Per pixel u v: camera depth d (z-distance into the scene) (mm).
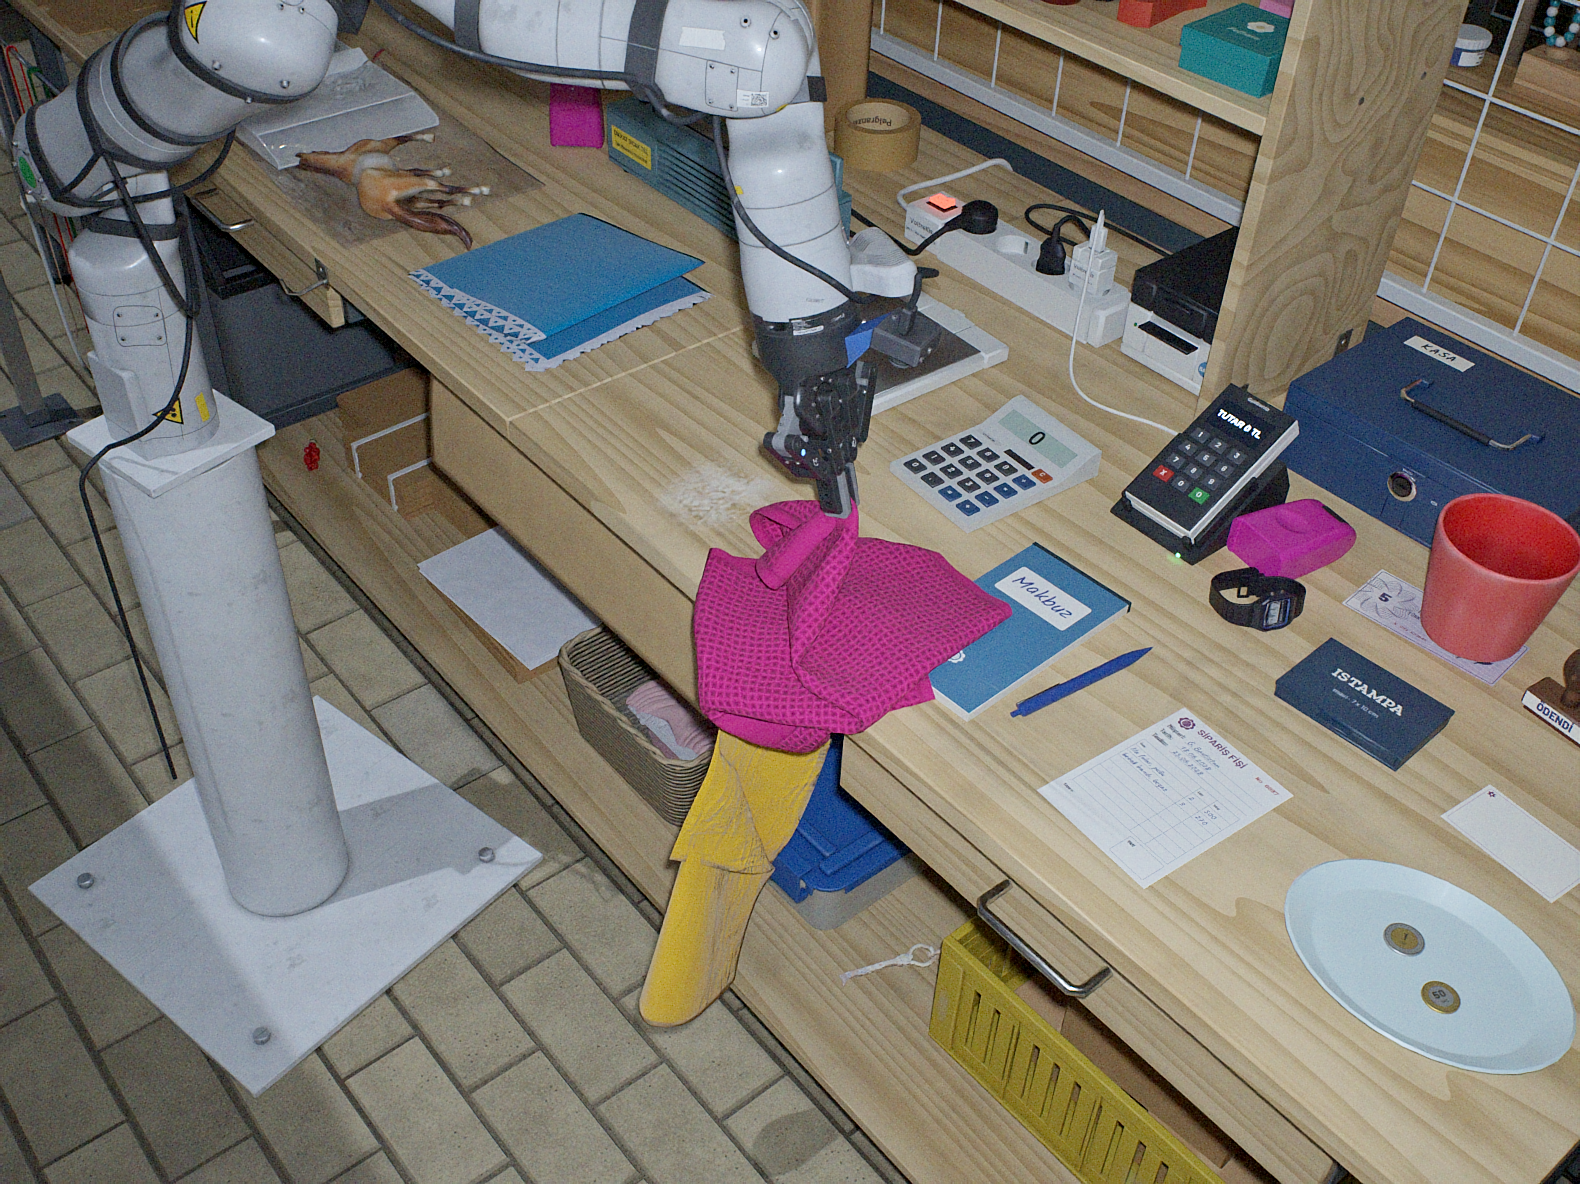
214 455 1495
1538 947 999
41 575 2383
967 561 1295
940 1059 1600
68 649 2264
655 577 1431
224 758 1723
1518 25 3300
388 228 1688
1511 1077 944
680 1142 1712
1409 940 1011
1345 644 1233
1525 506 1221
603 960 1889
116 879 1940
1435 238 1567
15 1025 1795
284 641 1680
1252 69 1273
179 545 1529
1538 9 4397
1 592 2351
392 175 1637
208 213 1847
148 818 2015
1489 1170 898
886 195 1784
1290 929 1003
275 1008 1808
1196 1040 1035
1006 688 1171
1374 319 1659
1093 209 1942
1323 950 1005
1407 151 1403
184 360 1380
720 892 1384
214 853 1976
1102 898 1036
